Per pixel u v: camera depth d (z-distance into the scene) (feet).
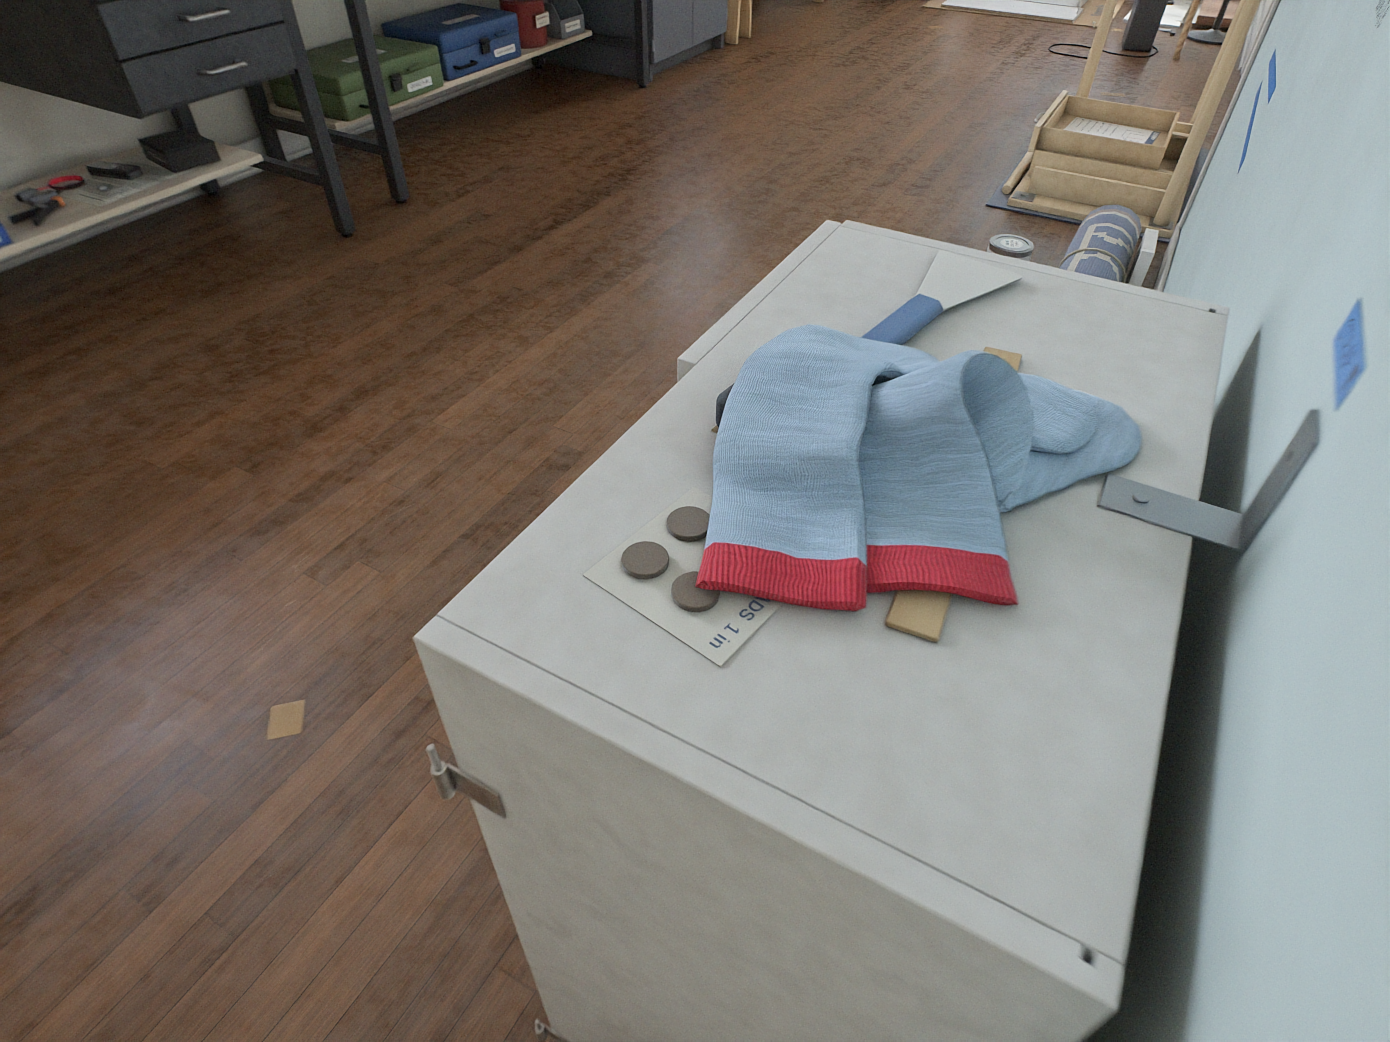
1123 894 0.999
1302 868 0.813
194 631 4.259
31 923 3.193
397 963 3.102
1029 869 1.021
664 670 1.237
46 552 4.665
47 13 5.649
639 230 7.919
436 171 8.978
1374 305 1.263
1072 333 1.980
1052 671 1.243
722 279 7.195
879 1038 1.306
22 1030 2.927
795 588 1.322
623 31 11.281
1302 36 3.720
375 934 3.177
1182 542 1.453
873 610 1.329
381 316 6.658
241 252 7.478
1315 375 1.431
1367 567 0.931
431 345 6.340
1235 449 1.821
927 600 1.328
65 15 5.564
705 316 6.715
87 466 5.227
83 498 5.004
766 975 1.391
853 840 1.046
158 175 7.197
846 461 1.411
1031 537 1.458
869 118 10.466
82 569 4.572
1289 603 1.129
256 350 6.260
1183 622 1.678
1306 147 2.446
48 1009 2.976
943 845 1.042
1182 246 6.309
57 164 7.310
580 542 1.436
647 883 1.412
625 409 5.748
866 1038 1.334
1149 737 1.161
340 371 6.060
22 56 6.110
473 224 7.978
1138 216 8.062
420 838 3.460
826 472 1.430
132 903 3.253
